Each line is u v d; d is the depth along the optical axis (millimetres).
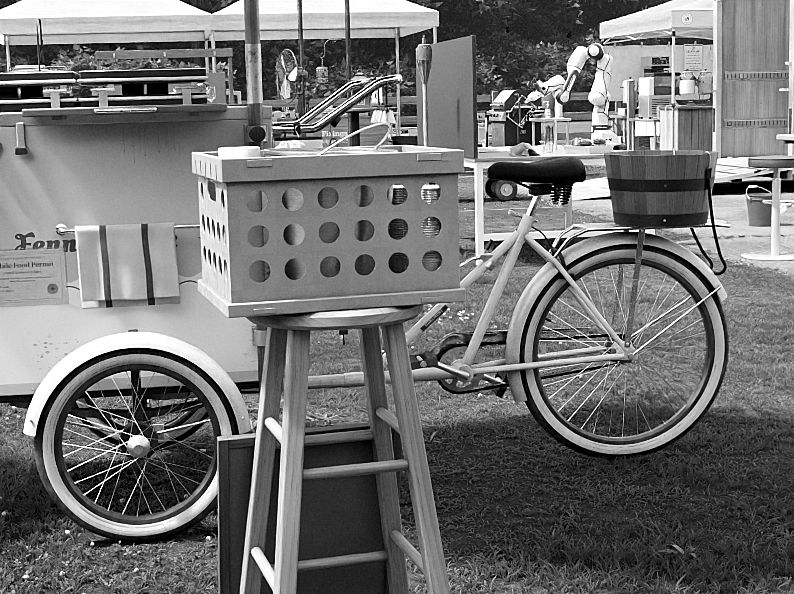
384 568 2770
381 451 2605
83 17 17249
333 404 4777
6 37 20054
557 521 3430
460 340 3928
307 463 2621
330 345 5980
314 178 2237
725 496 3579
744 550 3080
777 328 6091
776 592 2898
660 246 3881
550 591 2928
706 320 3961
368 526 2719
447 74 9048
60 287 3371
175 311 3433
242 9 17777
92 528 3295
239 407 3308
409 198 2300
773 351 5585
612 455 3968
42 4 17614
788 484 3680
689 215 3776
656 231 10518
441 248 2330
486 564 3057
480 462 3972
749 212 10804
